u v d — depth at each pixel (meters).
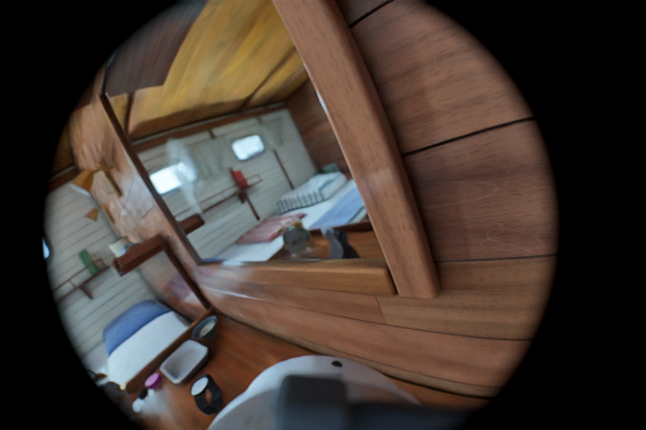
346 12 0.120
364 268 0.197
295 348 0.427
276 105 0.172
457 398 0.225
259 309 0.462
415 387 0.264
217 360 0.492
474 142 0.118
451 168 0.133
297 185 0.204
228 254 0.380
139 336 0.890
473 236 0.145
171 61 0.216
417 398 0.251
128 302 1.598
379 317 0.248
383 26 0.114
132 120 0.350
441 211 0.150
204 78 0.202
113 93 0.350
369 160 0.141
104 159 0.667
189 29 0.180
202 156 0.273
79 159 1.130
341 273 0.214
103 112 0.401
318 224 0.213
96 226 1.506
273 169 0.211
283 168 0.203
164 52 0.215
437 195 0.147
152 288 1.599
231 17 0.151
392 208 0.149
